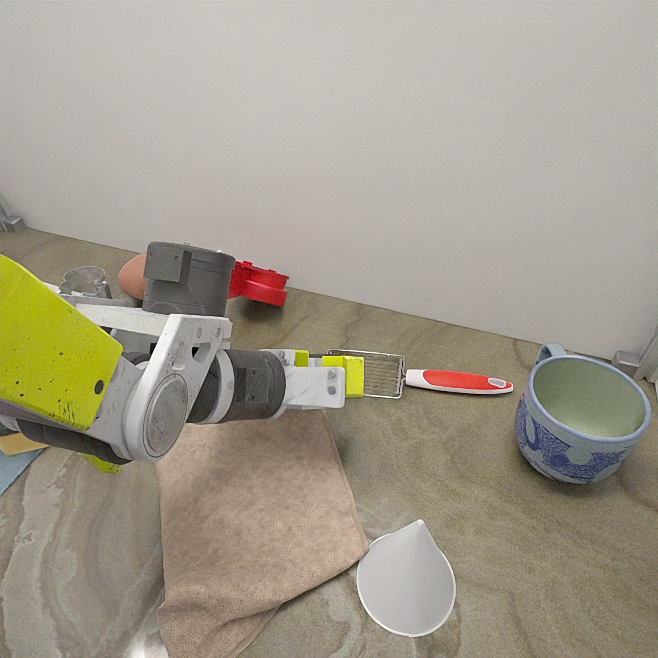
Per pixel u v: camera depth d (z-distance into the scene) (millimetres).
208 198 569
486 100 400
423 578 316
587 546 379
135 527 394
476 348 535
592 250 450
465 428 460
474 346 537
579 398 436
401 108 427
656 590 356
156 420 238
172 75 483
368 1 383
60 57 515
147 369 237
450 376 484
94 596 357
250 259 609
